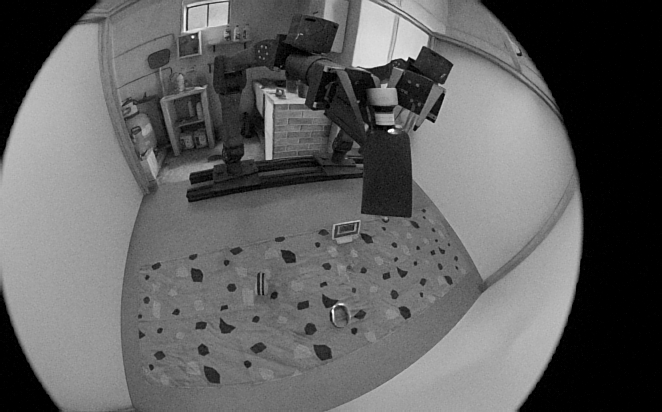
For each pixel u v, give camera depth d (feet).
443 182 2.340
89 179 1.021
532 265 0.572
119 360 0.872
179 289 1.517
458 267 1.833
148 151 5.517
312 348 1.310
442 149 2.175
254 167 2.447
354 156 3.001
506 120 0.817
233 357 1.210
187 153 7.330
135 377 0.861
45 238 0.423
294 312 1.502
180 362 1.095
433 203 2.635
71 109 0.505
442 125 2.002
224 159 2.109
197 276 1.626
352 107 0.585
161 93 5.561
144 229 1.898
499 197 1.326
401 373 1.088
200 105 6.085
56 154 0.486
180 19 3.001
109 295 1.135
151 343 1.134
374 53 3.051
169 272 1.608
